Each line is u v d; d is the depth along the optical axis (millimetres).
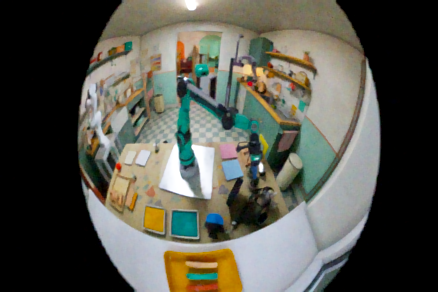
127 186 321
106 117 655
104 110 576
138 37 1119
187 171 500
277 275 101
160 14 810
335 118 676
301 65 1159
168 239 272
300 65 1181
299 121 1400
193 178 527
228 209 451
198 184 509
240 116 337
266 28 1684
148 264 65
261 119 1756
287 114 1332
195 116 2740
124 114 1070
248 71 2925
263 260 142
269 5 733
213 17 1621
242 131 2572
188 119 408
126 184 334
